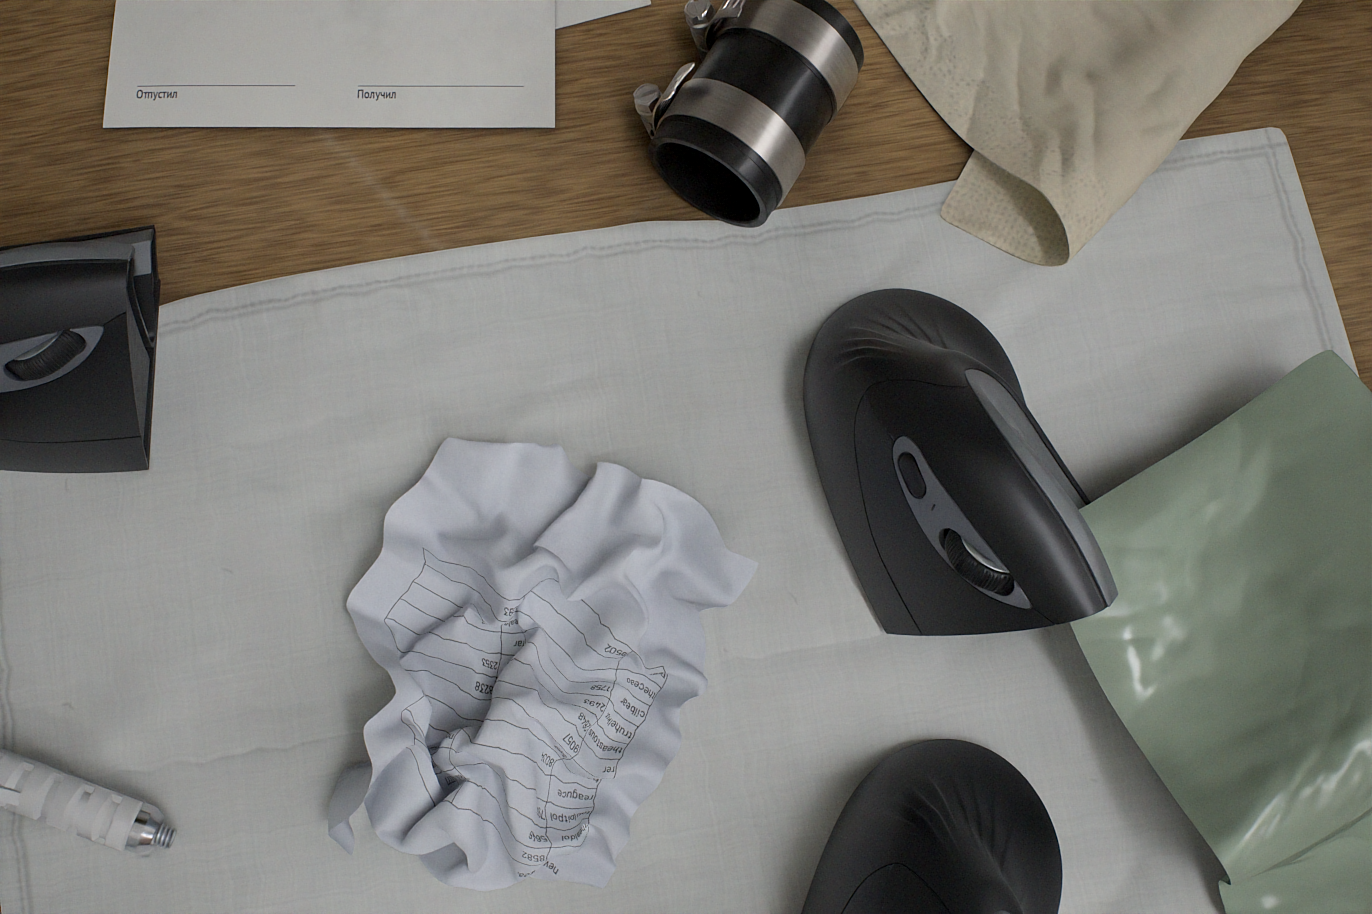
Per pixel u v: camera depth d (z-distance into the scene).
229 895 0.384
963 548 0.348
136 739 0.392
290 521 0.408
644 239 0.432
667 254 0.431
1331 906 0.379
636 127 0.443
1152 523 0.386
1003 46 0.454
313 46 0.443
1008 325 0.432
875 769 0.390
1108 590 0.343
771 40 0.403
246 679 0.397
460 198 0.435
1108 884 0.395
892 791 0.368
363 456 0.414
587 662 0.396
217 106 0.436
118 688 0.395
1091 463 0.423
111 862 0.384
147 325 0.410
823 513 0.416
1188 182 0.446
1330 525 0.382
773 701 0.401
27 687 0.394
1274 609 0.382
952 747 0.392
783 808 0.395
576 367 0.423
